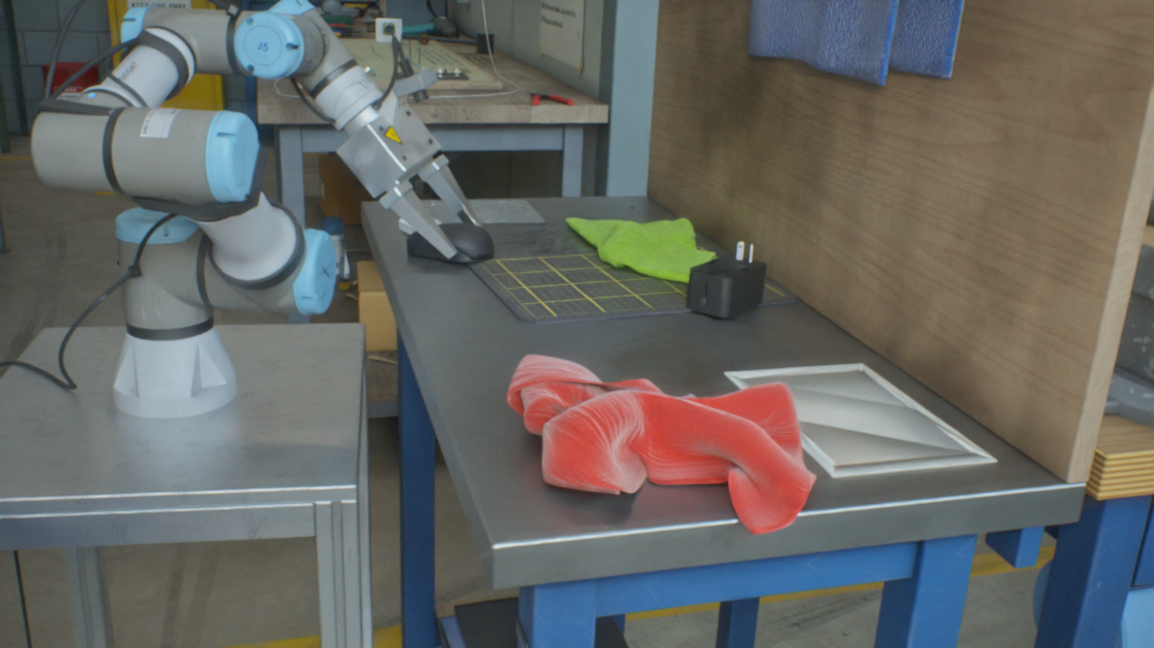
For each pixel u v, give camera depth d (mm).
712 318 1047
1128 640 984
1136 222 685
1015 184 780
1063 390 743
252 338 1376
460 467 738
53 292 3819
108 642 1518
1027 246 771
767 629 2095
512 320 1019
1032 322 770
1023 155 770
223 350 1190
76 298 3768
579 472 683
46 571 2184
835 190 1029
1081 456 739
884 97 939
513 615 1552
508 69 2971
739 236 1246
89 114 891
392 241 1263
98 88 941
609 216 1421
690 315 1053
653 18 2340
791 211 1118
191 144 877
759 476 699
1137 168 671
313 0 6149
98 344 1335
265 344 1358
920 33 798
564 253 1233
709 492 713
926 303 894
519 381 772
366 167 1148
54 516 986
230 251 1024
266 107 2203
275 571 2217
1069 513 753
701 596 766
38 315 3591
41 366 1262
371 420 2922
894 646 843
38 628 2008
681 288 1124
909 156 907
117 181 896
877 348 971
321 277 1126
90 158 885
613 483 679
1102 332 707
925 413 846
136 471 1030
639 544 668
